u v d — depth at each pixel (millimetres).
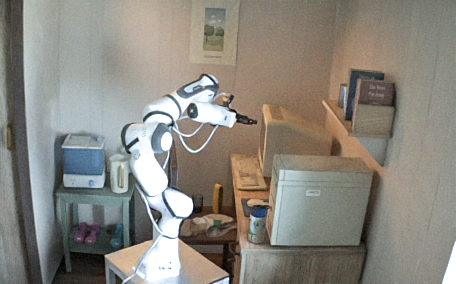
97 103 3187
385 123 2048
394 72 2066
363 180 2155
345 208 2199
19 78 2438
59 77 3123
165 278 2234
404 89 1951
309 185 2154
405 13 1934
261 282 2306
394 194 2013
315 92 3185
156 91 3168
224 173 3365
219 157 3326
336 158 2282
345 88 2358
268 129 2744
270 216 2301
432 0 1668
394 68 2066
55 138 3117
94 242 3206
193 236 2865
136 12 2995
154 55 3089
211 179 3379
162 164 3337
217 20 3019
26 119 2521
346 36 2825
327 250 2244
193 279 2242
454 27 1504
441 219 1564
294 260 2267
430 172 1678
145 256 2063
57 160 3188
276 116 2826
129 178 3255
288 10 3005
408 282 1783
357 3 2607
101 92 3163
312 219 2212
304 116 3239
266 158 2801
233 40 3062
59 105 3168
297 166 2168
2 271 2910
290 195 2167
